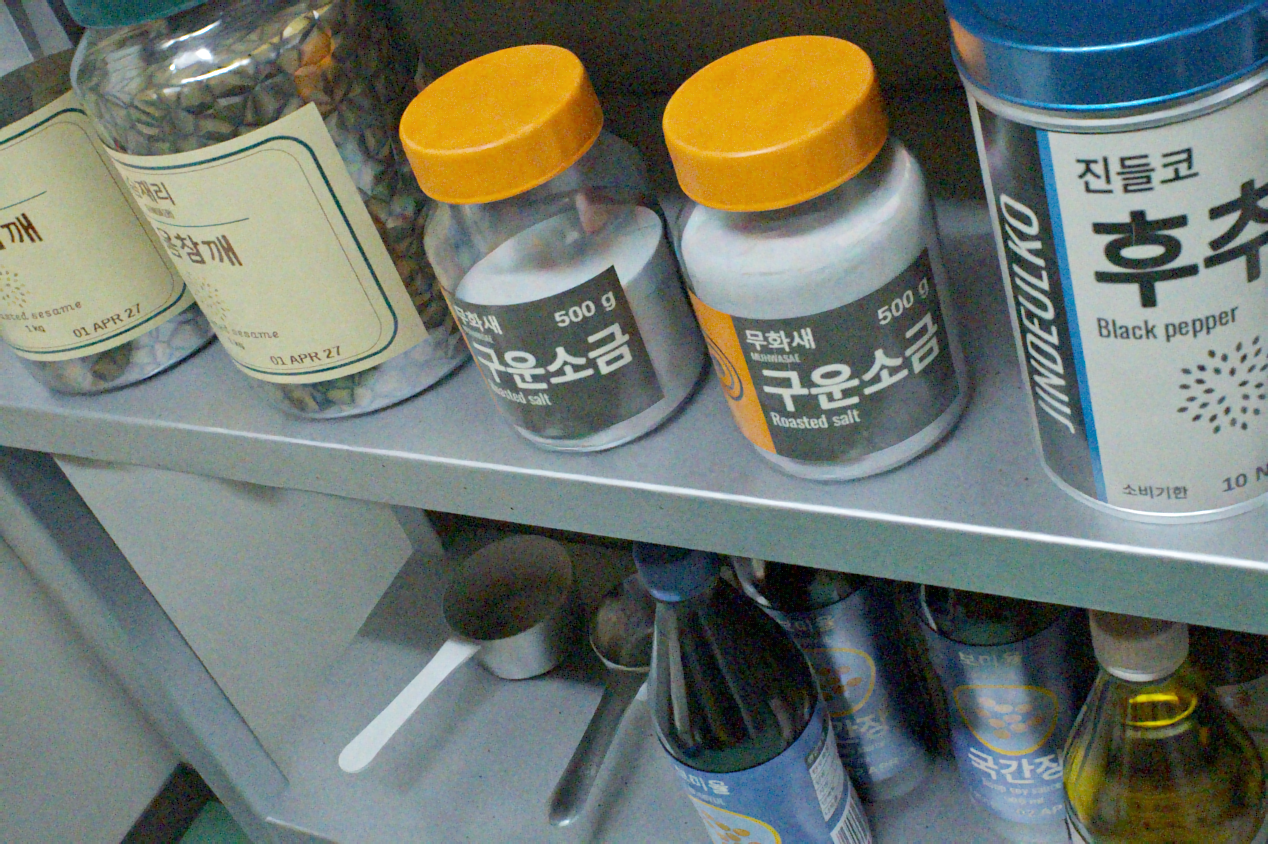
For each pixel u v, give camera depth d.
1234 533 0.465
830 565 0.543
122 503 1.380
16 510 0.815
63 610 1.618
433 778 0.967
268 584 1.363
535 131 0.508
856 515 0.519
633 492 0.564
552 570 1.042
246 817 0.988
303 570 1.315
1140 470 0.465
